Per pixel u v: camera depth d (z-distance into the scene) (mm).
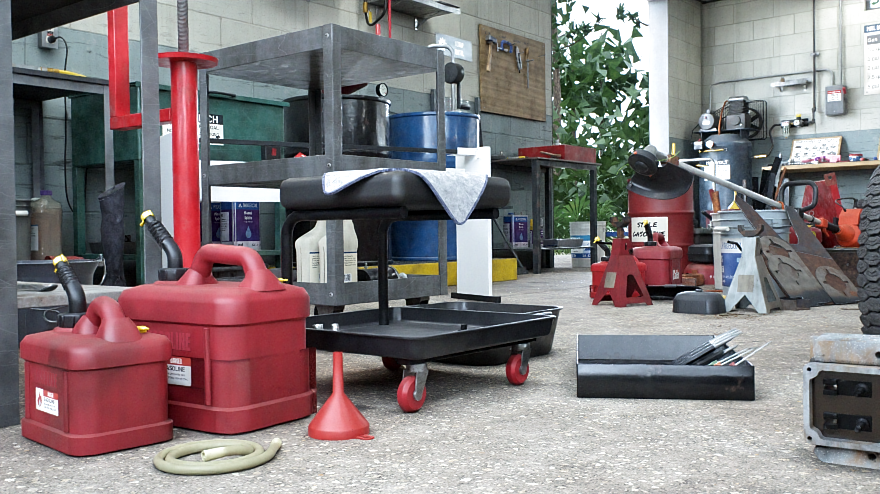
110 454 1187
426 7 5490
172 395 1349
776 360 1943
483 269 3674
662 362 1908
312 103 2750
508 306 2223
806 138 8734
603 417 1375
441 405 1486
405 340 1385
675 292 3666
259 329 1319
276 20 4806
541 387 1644
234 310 1281
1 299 1366
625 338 1952
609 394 1529
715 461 1108
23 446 1241
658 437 1239
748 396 1493
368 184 1484
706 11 9350
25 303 1400
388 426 1331
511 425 1326
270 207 4770
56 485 1043
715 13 9289
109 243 3220
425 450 1181
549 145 7004
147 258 1564
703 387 1504
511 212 6583
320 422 1261
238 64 2322
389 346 1410
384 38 2245
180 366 1336
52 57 3826
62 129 3859
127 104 2178
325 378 1780
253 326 1309
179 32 1995
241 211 4001
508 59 6516
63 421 1186
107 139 3386
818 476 1037
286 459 1145
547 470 1075
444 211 1760
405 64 2337
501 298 3838
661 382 1515
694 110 9249
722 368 1499
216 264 4185
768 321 2754
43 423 1249
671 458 1125
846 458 1085
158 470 1102
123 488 1026
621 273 3364
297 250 2234
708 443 1201
